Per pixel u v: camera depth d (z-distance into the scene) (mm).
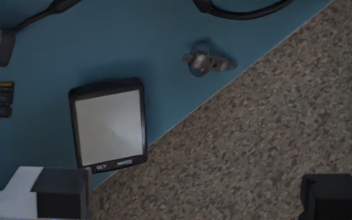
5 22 468
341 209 132
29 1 464
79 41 492
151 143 568
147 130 556
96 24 488
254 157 527
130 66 516
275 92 550
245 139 542
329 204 132
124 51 507
